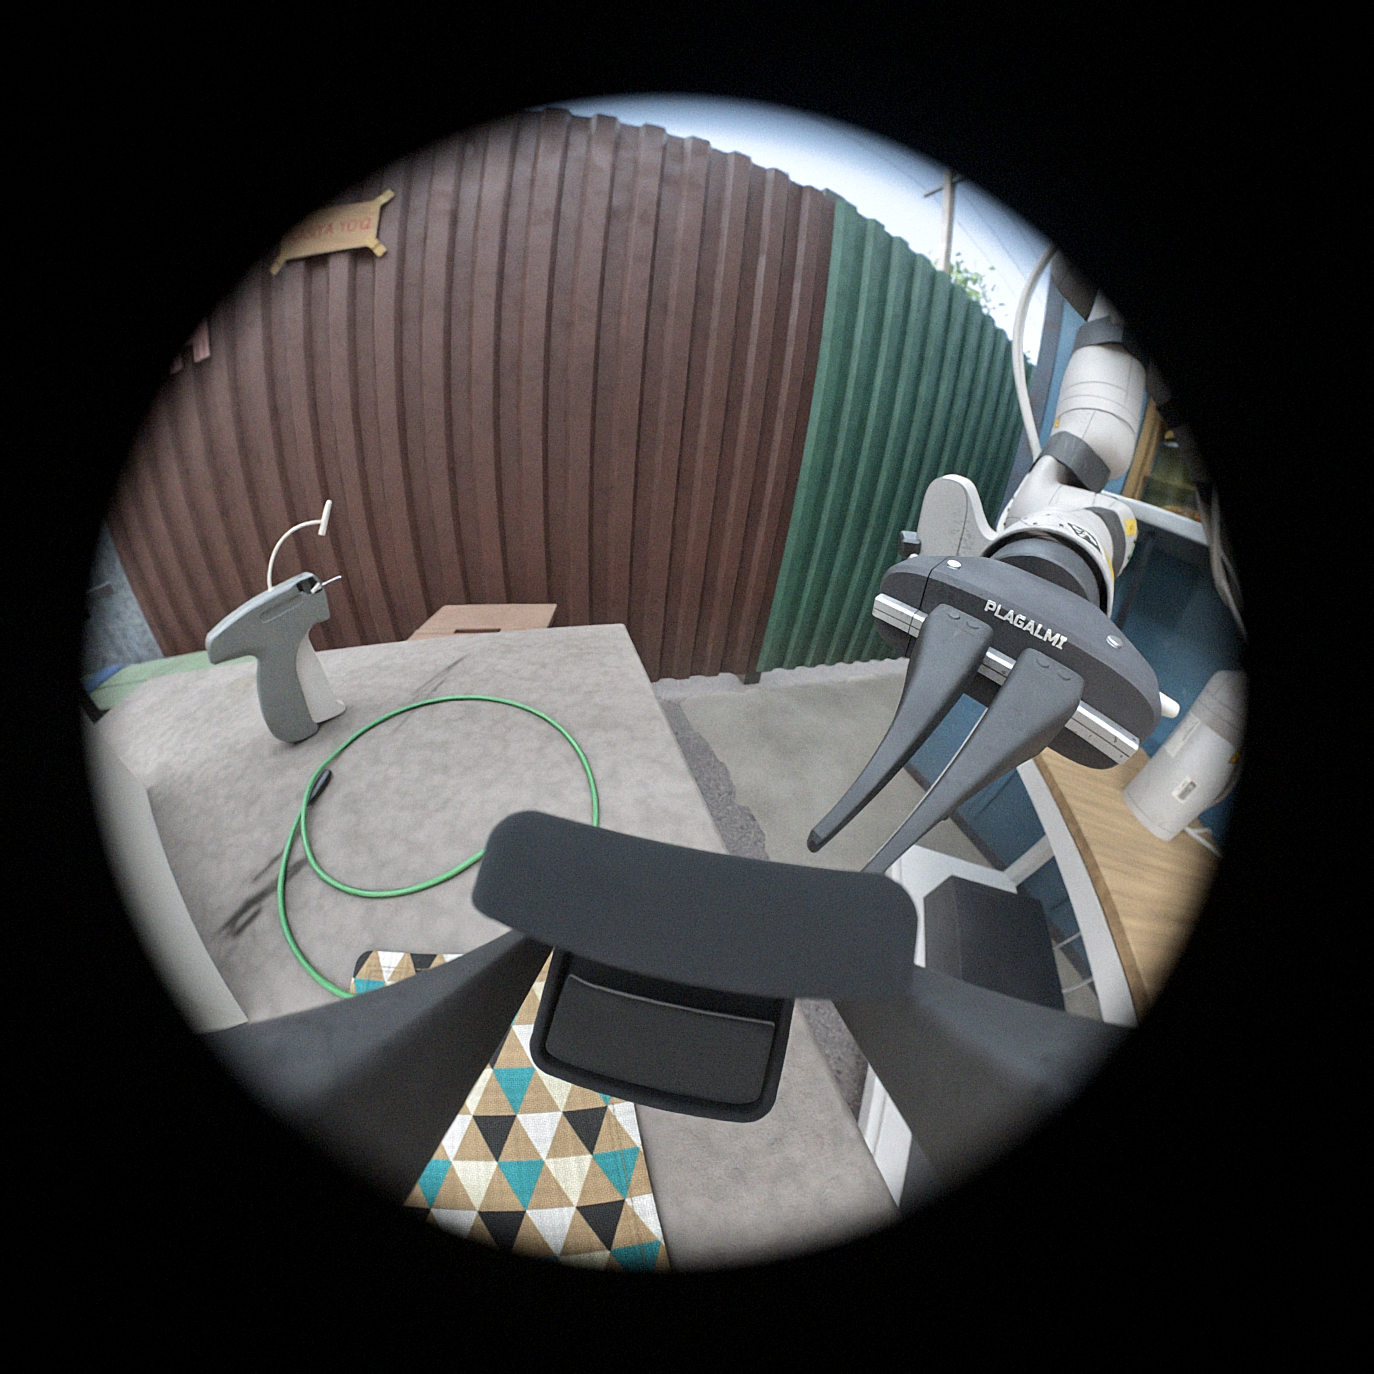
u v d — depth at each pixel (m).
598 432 0.779
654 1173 0.064
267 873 0.128
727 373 0.746
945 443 1.021
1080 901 0.175
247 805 0.158
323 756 0.214
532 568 0.918
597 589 1.029
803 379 0.805
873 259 0.571
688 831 0.210
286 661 0.195
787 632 1.341
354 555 0.737
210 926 0.088
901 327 0.729
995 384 0.878
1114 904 0.138
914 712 0.083
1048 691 0.069
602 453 0.813
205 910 0.093
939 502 0.142
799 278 0.607
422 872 0.161
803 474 0.978
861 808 0.080
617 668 0.367
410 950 0.125
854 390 0.832
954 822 0.854
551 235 0.442
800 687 1.459
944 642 0.094
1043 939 0.341
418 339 0.511
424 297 0.447
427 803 0.201
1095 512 0.113
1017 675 0.077
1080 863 0.194
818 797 0.948
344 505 0.659
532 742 0.263
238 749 0.195
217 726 0.208
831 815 0.074
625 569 1.001
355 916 0.129
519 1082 0.087
